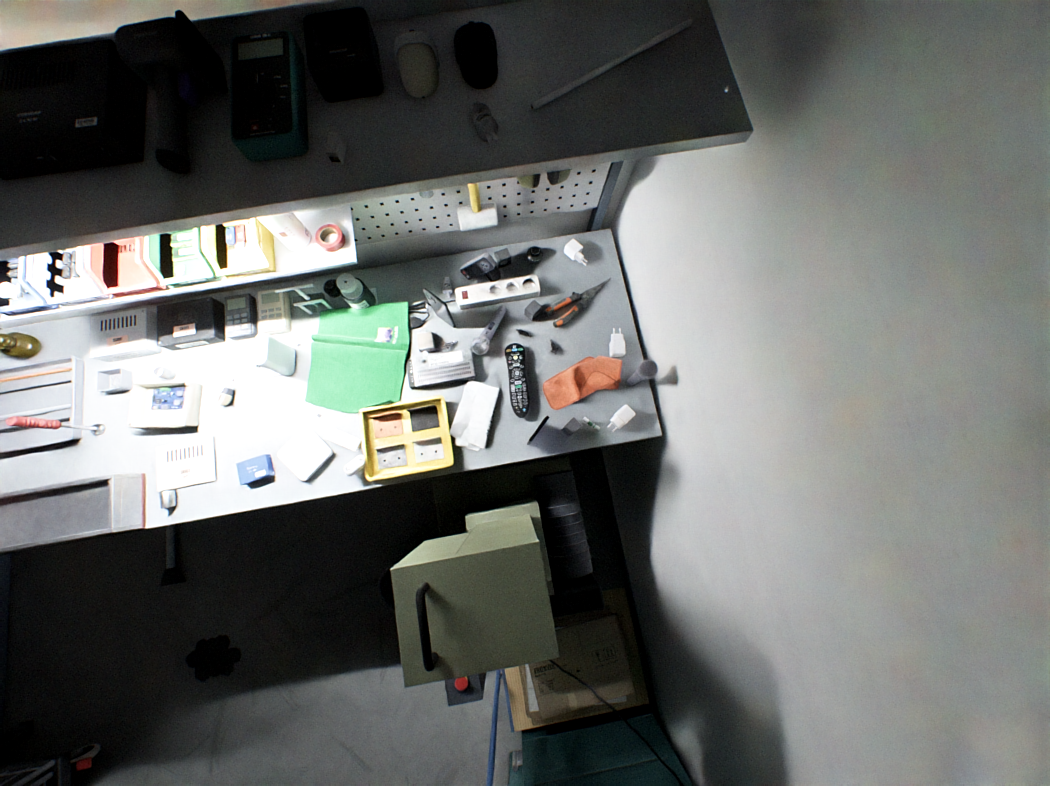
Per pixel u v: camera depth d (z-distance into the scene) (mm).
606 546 1829
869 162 399
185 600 1779
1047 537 311
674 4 536
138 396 1013
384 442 1016
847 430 483
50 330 1075
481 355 1065
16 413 1017
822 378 507
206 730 1681
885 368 421
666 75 513
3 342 990
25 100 443
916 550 421
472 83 500
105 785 1640
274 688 1713
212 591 1787
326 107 503
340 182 482
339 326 1074
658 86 510
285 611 1772
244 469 981
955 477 371
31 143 439
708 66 516
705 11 534
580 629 1582
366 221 931
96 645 1742
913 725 459
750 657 810
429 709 1700
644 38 525
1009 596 343
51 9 481
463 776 1653
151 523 980
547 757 1476
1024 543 326
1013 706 353
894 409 419
